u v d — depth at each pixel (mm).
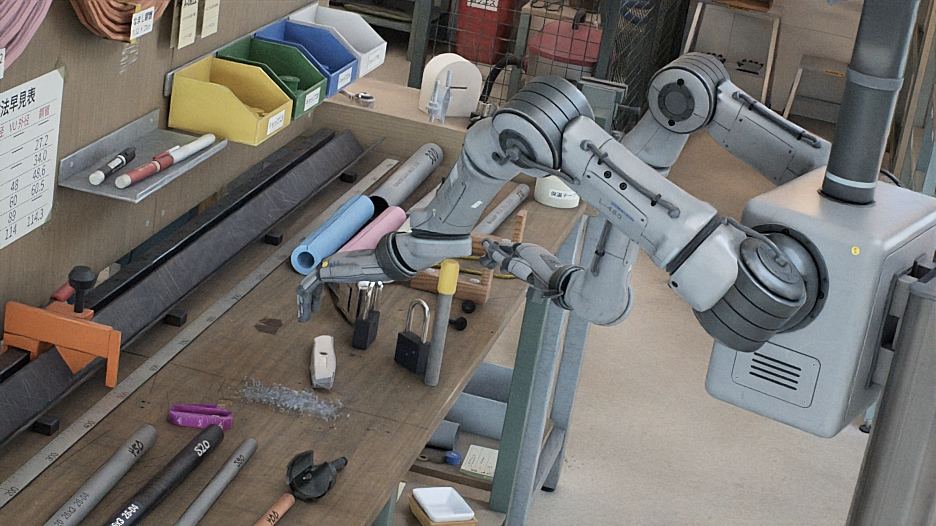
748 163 2279
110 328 2204
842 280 1924
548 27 6714
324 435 2210
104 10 2244
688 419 4610
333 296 2661
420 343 2426
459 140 3392
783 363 1980
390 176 3132
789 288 1854
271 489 2053
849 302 1925
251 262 2742
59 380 2213
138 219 2650
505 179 2050
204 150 2560
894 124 7562
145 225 2684
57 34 2224
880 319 1978
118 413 2175
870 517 2009
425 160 3253
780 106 8095
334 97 3782
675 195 1889
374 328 2503
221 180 2983
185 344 2401
